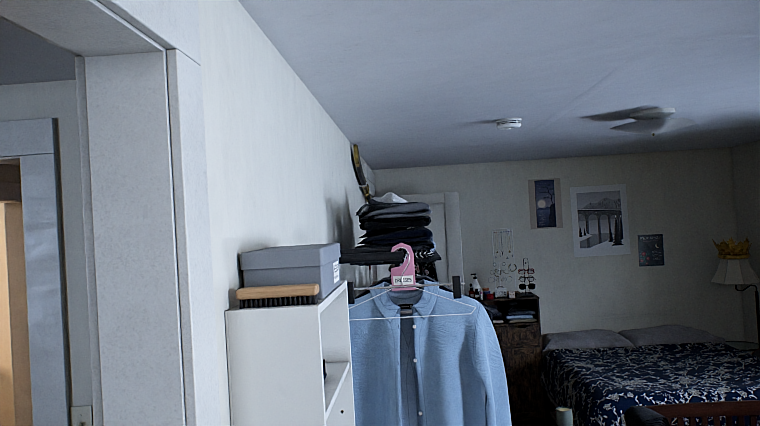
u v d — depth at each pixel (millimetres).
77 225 1960
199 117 1015
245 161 1355
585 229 5808
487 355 1941
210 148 1120
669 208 5772
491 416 1869
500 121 3284
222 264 1149
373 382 1955
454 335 1896
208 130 1115
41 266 1945
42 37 849
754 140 5276
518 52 1956
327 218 2615
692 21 1739
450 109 2905
